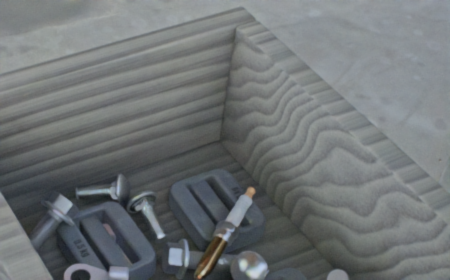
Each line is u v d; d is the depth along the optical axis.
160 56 0.567
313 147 0.547
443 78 1.505
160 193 0.617
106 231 0.569
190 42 0.573
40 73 0.533
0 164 0.557
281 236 0.593
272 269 0.571
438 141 1.381
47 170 0.584
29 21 1.563
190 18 1.599
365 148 0.500
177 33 0.573
